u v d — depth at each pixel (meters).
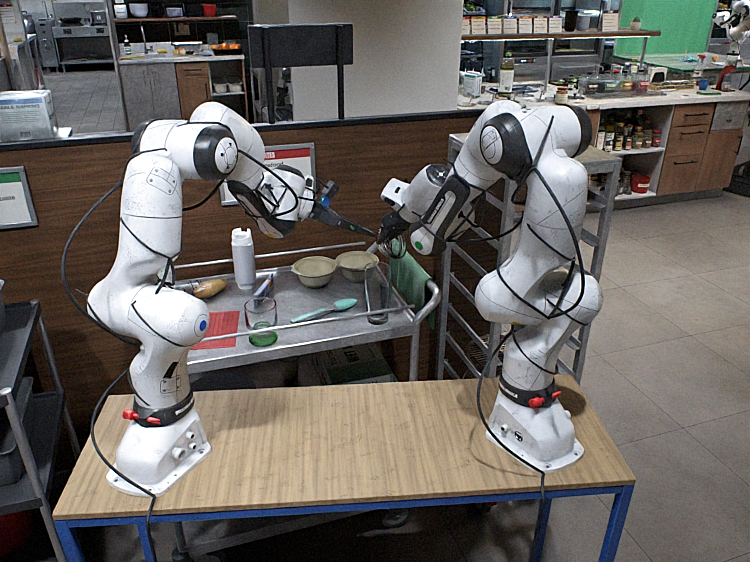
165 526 2.203
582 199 1.098
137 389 1.233
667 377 3.029
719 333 3.397
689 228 4.765
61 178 1.909
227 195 2.096
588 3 7.954
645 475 2.443
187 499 1.214
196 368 1.623
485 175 1.280
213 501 1.210
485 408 1.472
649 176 5.173
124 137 1.913
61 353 2.156
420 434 1.389
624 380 3.006
